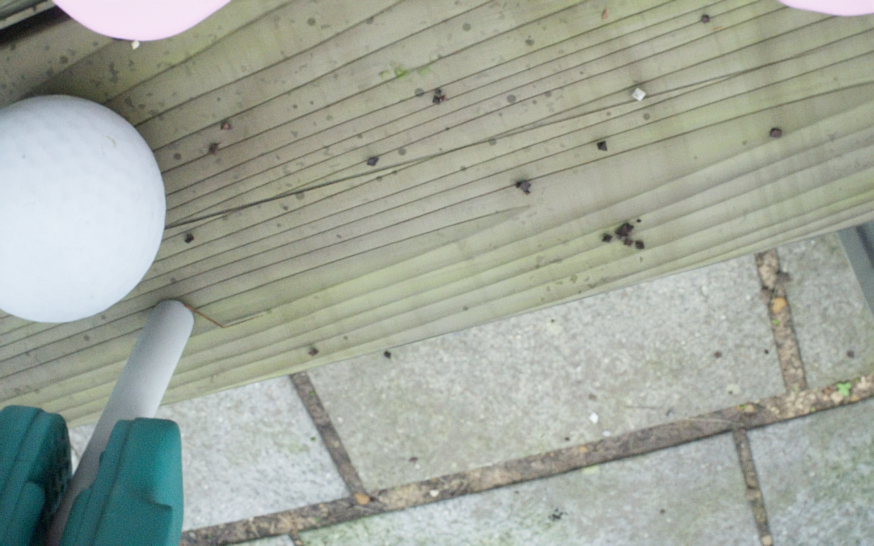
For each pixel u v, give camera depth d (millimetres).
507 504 1298
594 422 1230
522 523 1311
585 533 1311
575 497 1285
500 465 1277
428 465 1278
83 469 203
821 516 1275
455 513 1311
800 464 1239
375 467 1286
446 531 1327
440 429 1252
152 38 156
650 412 1218
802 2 145
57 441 200
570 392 1213
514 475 1282
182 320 248
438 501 1308
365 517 1331
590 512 1294
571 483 1275
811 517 1276
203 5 152
